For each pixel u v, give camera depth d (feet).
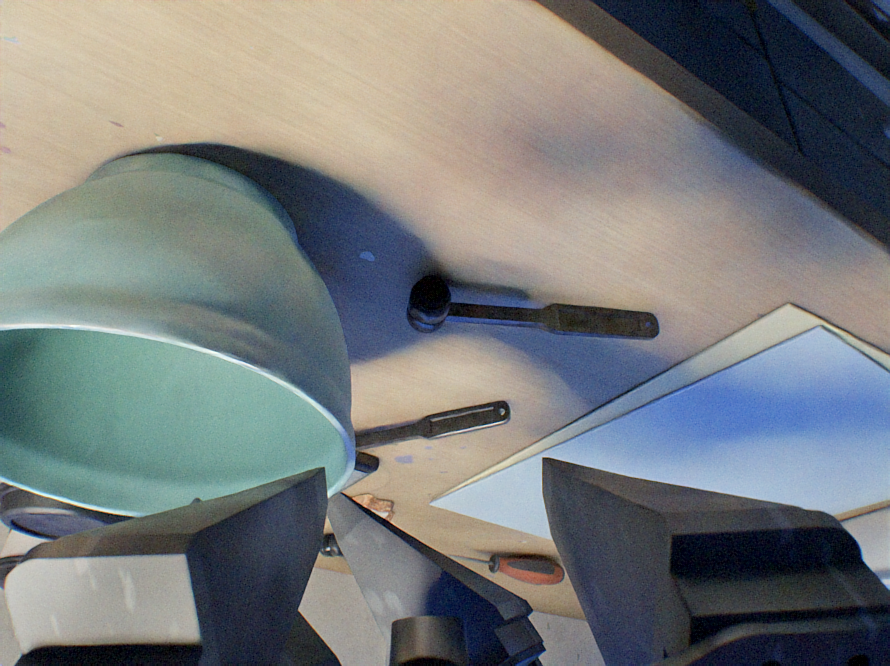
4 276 0.772
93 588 0.377
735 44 1.386
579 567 0.527
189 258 0.802
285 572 0.517
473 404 1.579
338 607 2.598
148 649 0.387
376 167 1.023
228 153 1.007
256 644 0.466
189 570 0.375
